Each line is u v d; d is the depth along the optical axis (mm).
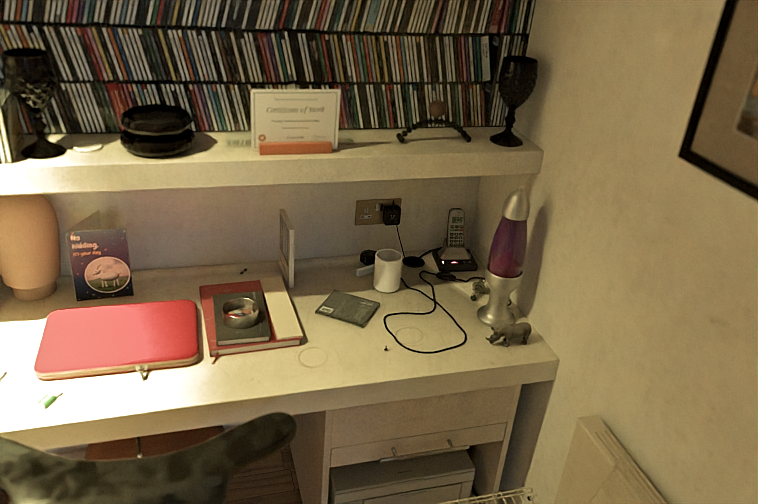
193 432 1764
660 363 1378
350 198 2046
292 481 2279
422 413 1781
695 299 1272
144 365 1574
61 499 1242
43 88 1398
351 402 1625
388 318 1851
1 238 1707
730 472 1222
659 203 1347
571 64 1610
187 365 1611
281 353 1683
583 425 1531
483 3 1711
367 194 2055
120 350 1599
